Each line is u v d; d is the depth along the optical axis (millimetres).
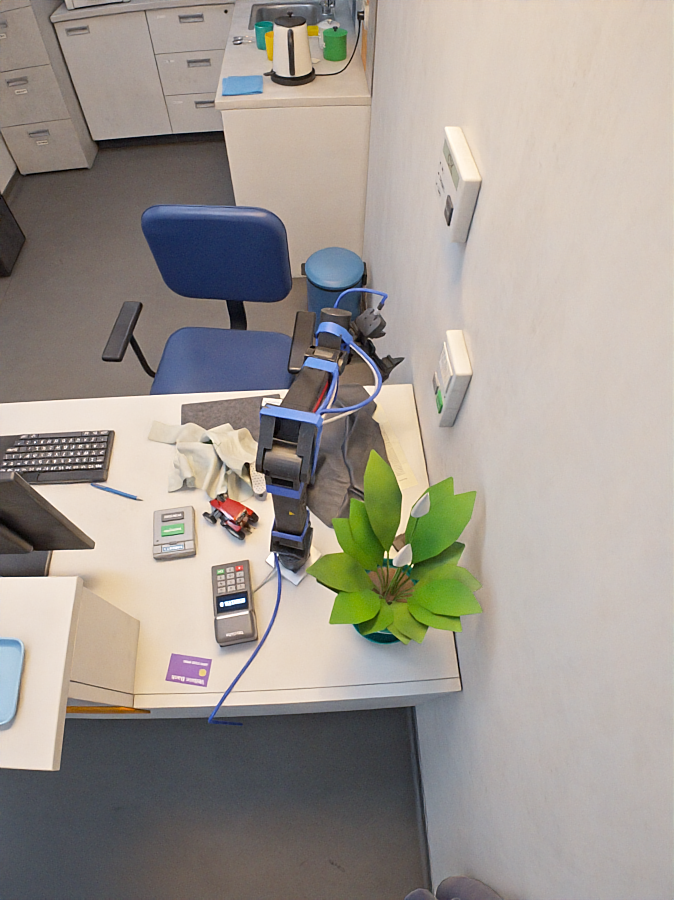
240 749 1551
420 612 791
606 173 424
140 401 1327
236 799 1477
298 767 1528
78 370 2305
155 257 1560
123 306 1590
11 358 2342
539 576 618
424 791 1437
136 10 2503
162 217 1410
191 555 1119
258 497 1181
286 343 1775
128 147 3277
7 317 2478
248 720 1596
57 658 719
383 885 1361
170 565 1107
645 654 402
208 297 1717
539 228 569
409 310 1375
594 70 419
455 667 1007
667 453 372
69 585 775
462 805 1003
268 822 1447
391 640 1028
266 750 1552
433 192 1043
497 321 723
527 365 628
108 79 2828
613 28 379
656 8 320
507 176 648
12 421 1292
